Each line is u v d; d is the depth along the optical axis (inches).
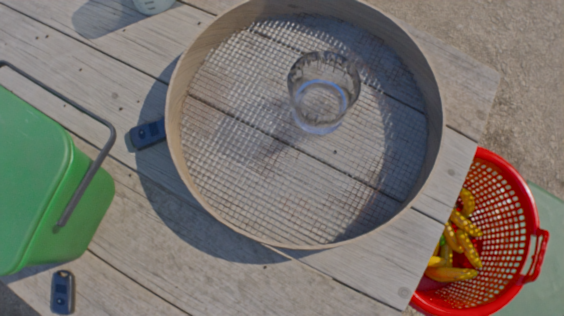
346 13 24.99
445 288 51.33
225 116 24.16
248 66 24.95
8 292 52.54
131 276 22.51
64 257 20.27
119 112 24.84
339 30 26.07
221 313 22.06
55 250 18.75
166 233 23.11
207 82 25.24
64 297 21.55
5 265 14.87
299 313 22.06
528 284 52.68
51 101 25.10
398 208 22.86
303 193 23.63
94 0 26.94
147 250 22.88
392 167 23.95
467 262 51.44
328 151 24.19
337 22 26.21
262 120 24.65
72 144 16.78
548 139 57.90
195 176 23.34
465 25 62.51
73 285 22.02
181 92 23.93
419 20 62.58
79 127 24.64
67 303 21.47
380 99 24.37
